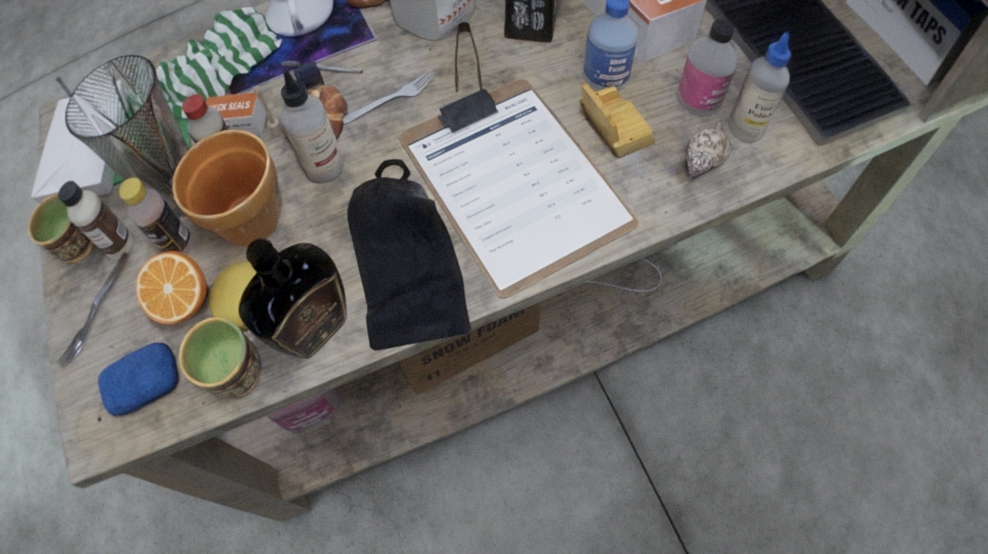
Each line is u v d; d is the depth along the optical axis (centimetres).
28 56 239.7
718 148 92.8
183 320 83.0
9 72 236.2
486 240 91.1
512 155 97.1
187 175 84.6
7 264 193.5
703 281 162.9
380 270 89.6
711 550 155.1
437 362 140.2
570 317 159.3
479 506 161.5
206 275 89.9
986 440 162.9
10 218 201.8
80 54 236.9
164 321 81.9
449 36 108.7
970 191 201.1
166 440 79.6
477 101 100.1
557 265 89.4
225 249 91.7
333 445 146.5
